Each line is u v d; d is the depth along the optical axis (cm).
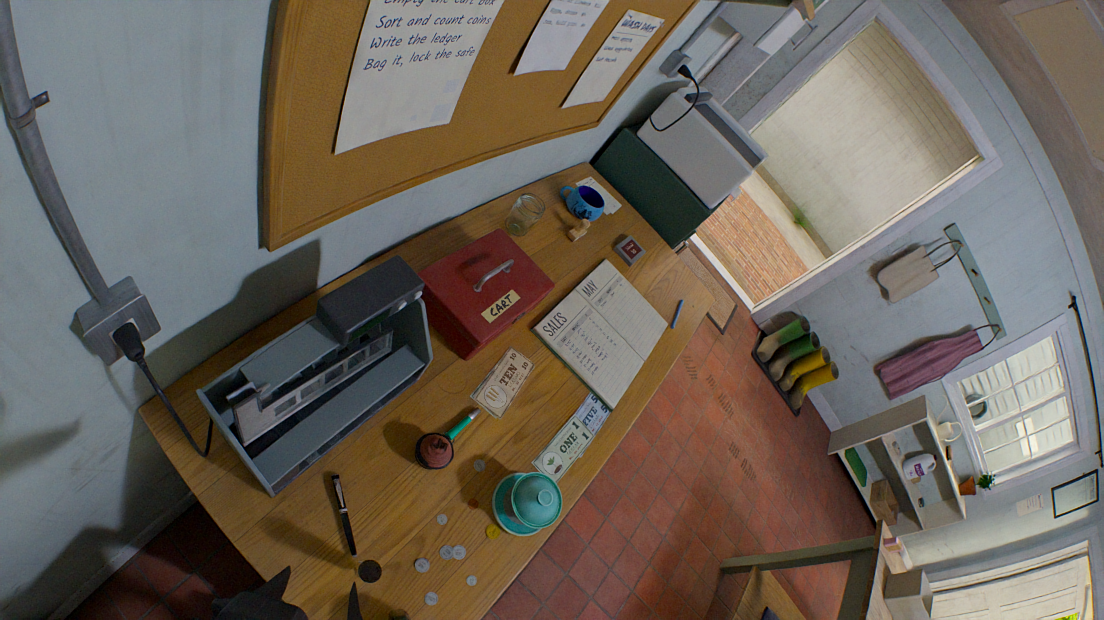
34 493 41.8
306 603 56.5
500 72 55.4
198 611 99.6
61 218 22.3
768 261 349.1
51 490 45.8
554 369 93.0
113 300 34.6
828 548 140.7
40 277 25.3
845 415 275.9
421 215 85.2
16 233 20.0
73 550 63.4
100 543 74.1
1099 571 88.4
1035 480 164.1
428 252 90.8
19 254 21.5
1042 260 117.7
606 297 107.6
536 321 96.0
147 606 92.5
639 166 127.5
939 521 228.5
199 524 110.0
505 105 65.6
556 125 87.9
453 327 79.7
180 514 107.9
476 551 71.0
